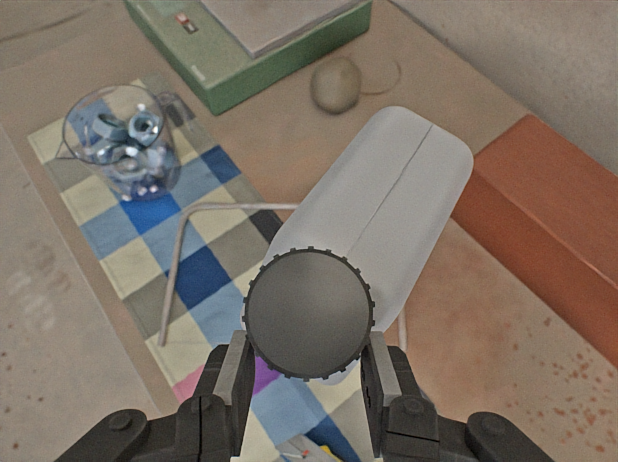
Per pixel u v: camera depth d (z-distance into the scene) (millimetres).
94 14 1990
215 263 572
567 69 608
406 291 167
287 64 692
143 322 539
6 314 1364
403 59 735
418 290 553
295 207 600
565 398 493
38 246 1468
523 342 521
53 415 1230
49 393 1257
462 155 198
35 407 1240
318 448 458
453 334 527
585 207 467
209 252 580
